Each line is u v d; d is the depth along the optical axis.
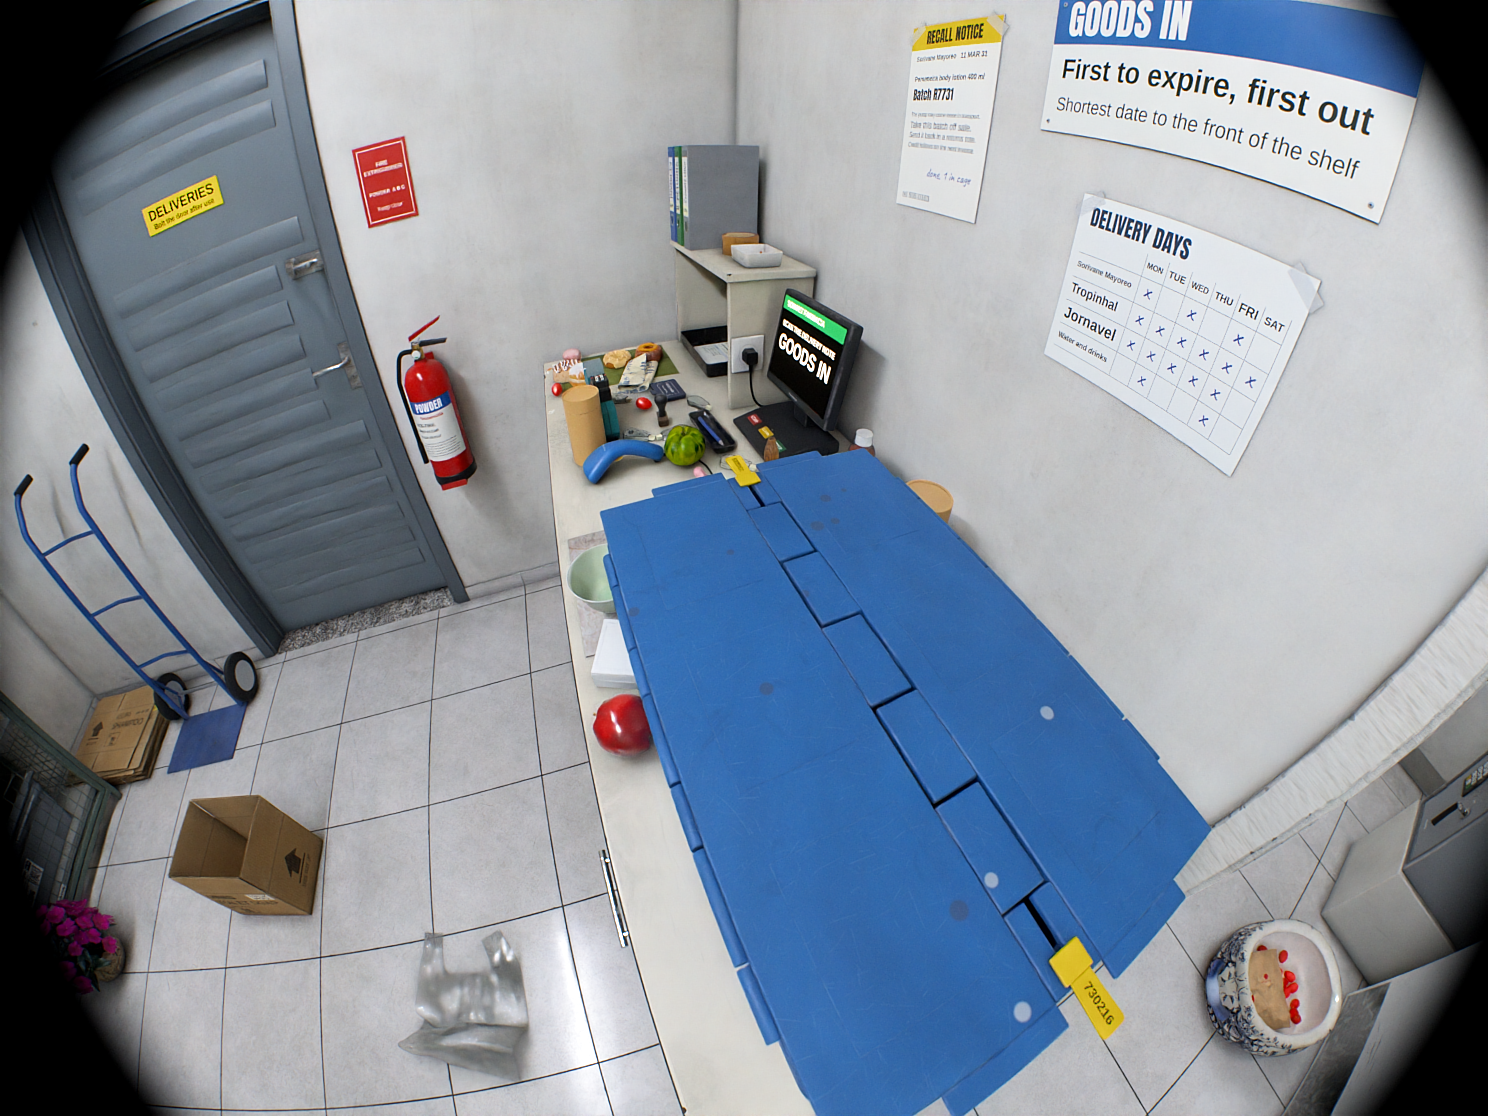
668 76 1.137
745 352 1.147
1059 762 0.326
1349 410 0.272
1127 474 0.531
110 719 1.134
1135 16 0.311
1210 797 0.464
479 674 1.685
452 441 1.400
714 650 0.399
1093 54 0.376
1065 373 0.583
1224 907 1.051
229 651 1.509
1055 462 0.637
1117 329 0.489
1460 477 0.186
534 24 0.913
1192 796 0.490
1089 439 0.574
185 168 0.709
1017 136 0.522
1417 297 0.189
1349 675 0.300
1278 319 0.313
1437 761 1.045
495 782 1.395
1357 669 0.292
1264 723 0.394
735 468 0.586
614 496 0.973
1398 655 0.251
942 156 0.652
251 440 1.253
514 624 1.868
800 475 0.585
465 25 0.841
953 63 0.558
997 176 0.578
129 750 1.077
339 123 0.842
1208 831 0.272
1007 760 0.329
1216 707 0.454
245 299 1.017
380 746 1.424
